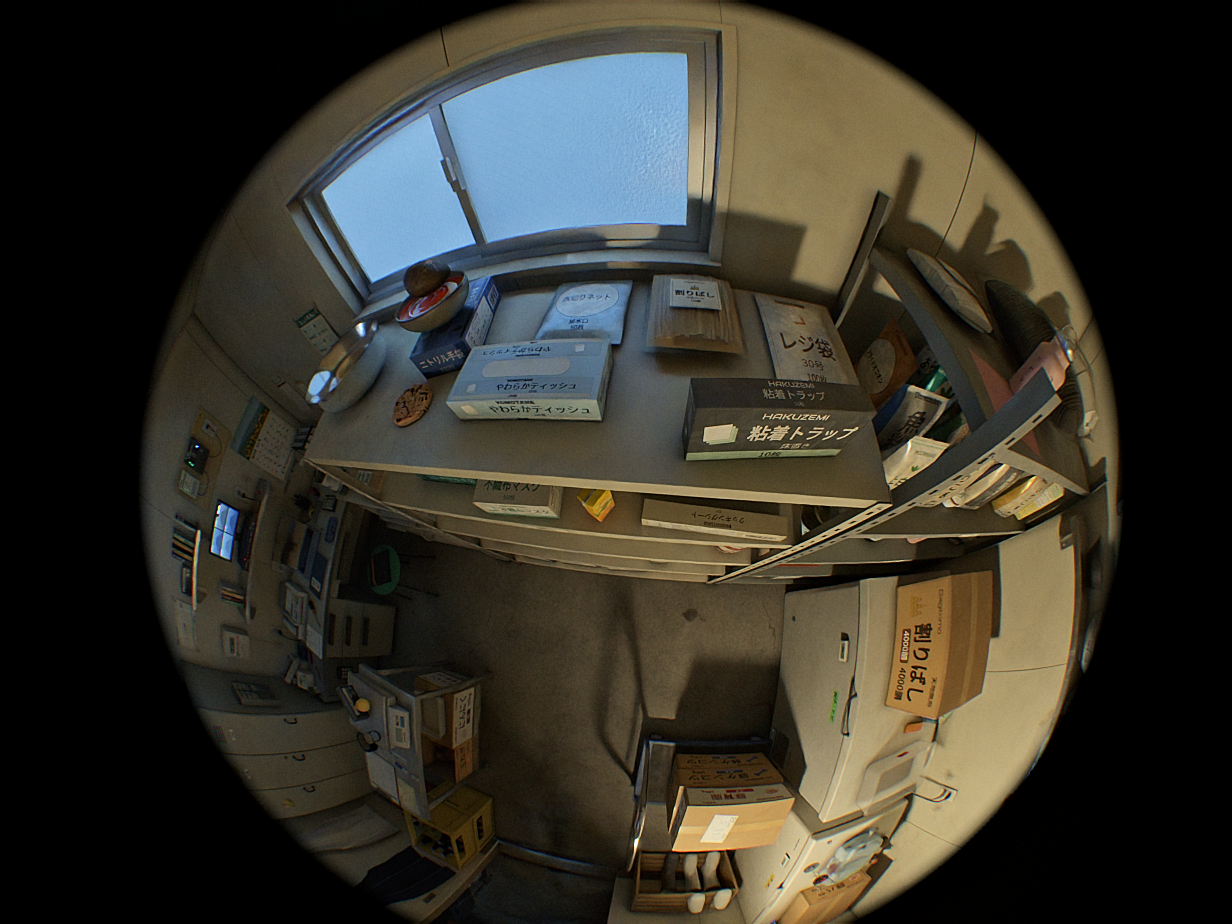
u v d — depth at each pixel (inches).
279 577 39.39
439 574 71.42
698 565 50.17
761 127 8.01
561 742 53.90
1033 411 3.55
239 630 19.84
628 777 49.46
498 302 21.39
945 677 16.86
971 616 18.88
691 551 37.34
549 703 58.14
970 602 19.66
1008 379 7.60
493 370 15.54
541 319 19.94
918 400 14.46
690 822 26.21
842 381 15.69
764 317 18.24
